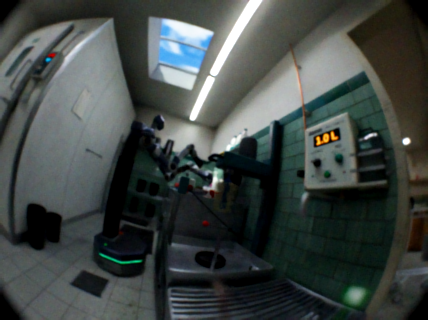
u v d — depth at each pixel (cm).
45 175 67.6
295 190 82.2
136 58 164.6
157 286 81.1
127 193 260.9
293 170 89.0
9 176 26.5
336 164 47.9
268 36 109.4
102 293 46.3
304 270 52.1
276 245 79.4
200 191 127.5
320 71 76.8
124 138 267.8
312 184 58.1
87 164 145.6
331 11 51.5
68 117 86.9
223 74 183.3
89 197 161.9
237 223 120.6
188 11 94.2
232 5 83.0
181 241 98.2
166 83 220.8
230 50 140.8
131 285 69.8
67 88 71.2
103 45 88.4
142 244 111.7
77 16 62.8
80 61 70.9
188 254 82.8
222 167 92.7
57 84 57.2
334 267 38.1
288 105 110.6
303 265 54.6
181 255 78.5
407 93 58.4
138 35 123.5
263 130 140.5
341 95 59.0
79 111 101.0
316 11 60.1
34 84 39.4
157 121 124.7
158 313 50.6
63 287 28.3
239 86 200.6
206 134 344.4
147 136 101.9
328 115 68.4
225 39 126.4
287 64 120.7
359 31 37.1
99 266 72.8
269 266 67.1
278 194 96.1
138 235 178.4
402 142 23.6
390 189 27.1
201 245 102.4
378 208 30.5
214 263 65.6
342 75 57.7
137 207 262.5
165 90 240.7
